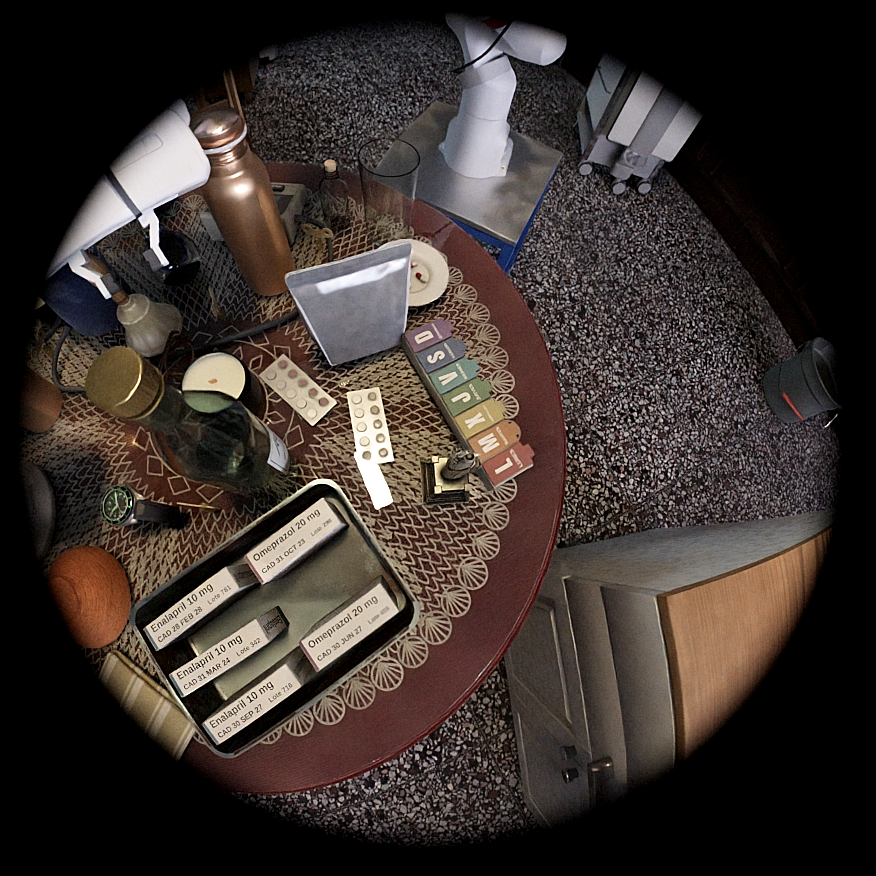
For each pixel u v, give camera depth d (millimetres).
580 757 602
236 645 295
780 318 1627
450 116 915
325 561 393
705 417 1394
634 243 1625
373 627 309
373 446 438
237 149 299
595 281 1520
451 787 935
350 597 384
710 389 1437
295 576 385
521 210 832
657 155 1446
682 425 1368
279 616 356
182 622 294
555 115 1872
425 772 942
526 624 853
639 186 1713
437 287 500
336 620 307
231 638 296
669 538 895
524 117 1824
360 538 404
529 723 872
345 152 1581
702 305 1571
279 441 354
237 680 347
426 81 1834
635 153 1436
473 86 659
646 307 1516
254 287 467
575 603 611
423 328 459
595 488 1251
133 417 177
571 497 1232
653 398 1386
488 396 443
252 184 331
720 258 1694
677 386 1418
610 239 1610
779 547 473
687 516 1262
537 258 1516
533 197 851
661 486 1283
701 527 972
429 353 450
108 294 263
